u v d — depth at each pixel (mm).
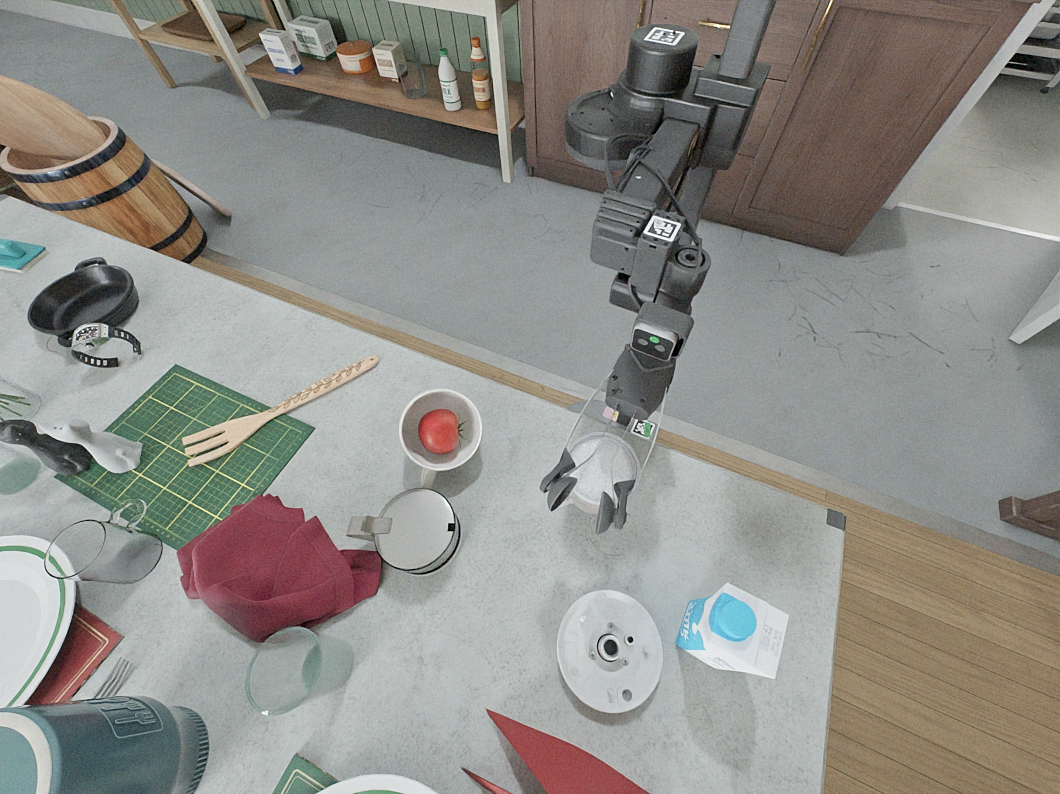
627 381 443
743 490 579
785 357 1600
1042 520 1219
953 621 1145
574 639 476
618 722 451
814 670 472
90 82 2844
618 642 457
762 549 539
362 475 598
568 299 1769
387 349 712
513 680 472
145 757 362
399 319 1724
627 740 444
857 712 1047
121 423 644
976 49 1232
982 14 1177
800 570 526
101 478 599
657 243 406
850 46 1339
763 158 1683
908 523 1279
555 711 457
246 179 2244
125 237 1687
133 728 366
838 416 1469
